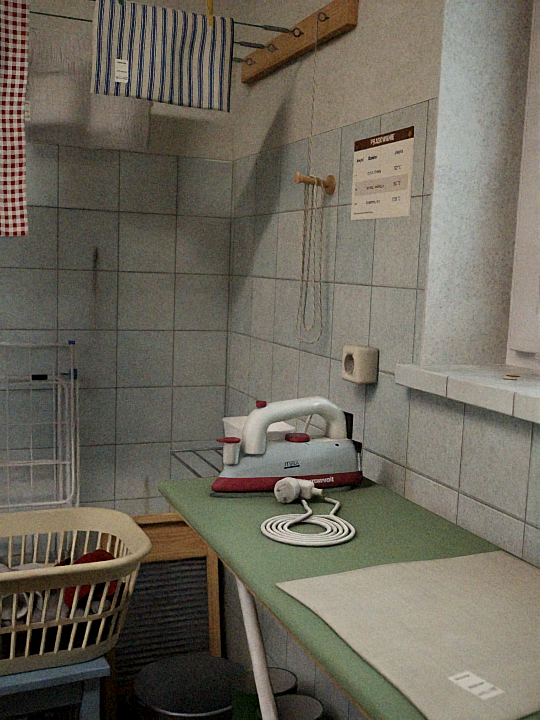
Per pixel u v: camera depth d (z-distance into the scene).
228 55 1.632
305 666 1.779
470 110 1.306
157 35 1.565
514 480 1.124
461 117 1.302
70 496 2.021
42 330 2.042
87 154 2.027
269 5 1.925
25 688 1.595
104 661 1.687
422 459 1.338
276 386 1.913
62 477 2.059
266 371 1.970
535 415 1.032
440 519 1.169
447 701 0.668
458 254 1.334
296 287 1.799
